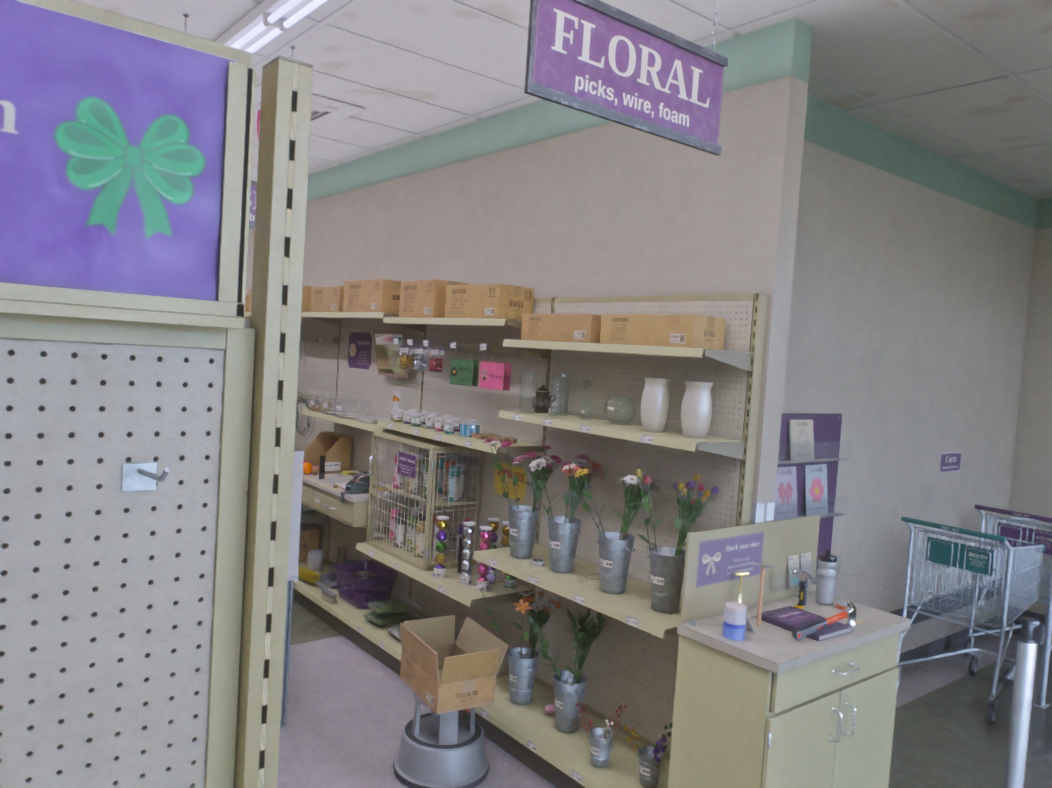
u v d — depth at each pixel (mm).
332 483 5246
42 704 760
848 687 2896
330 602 5110
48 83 697
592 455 3819
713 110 1832
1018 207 5609
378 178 5688
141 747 820
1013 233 5592
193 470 830
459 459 4690
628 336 3318
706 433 3137
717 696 2755
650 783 3148
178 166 768
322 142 5525
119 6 3404
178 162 768
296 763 3457
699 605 2934
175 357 810
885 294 4558
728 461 3203
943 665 5142
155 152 755
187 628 839
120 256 743
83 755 786
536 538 4212
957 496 5361
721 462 3229
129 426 789
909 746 3985
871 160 4350
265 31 3422
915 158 4648
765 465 3186
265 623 863
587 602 3244
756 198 3200
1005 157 4821
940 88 3746
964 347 5249
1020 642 3055
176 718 839
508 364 4073
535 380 4166
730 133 3306
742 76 3264
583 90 1584
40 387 739
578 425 3457
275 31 3327
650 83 1699
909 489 4926
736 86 3286
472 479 4489
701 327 3090
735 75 3291
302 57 3879
